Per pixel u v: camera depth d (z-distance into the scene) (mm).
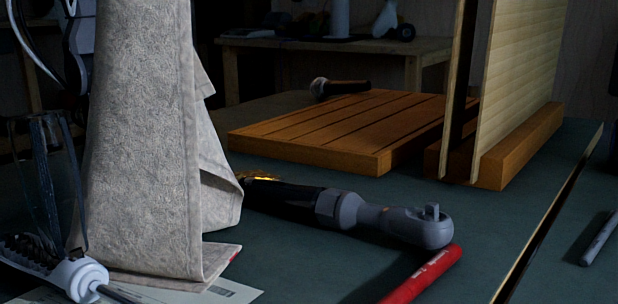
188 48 411
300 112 967
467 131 770
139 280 454
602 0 2444
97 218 434
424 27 2925
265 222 572
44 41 3785
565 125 963
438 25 2881
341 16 2680
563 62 2598
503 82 673
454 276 460
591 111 2587
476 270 469
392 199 631
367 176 711
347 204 529
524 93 789
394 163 742
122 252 442
